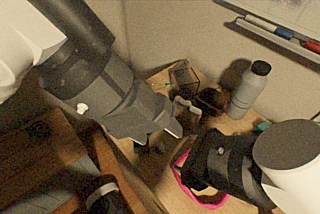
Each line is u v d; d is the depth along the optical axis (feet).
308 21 1.376
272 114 2.069
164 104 0.833
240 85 1.733
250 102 1.793
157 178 1.613
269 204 0.697
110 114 0.763
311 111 1.728
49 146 3.102
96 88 0.632
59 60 0.574
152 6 2.703
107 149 4.644
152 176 1.622
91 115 0.709
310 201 0.500
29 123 3.366
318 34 1.371
